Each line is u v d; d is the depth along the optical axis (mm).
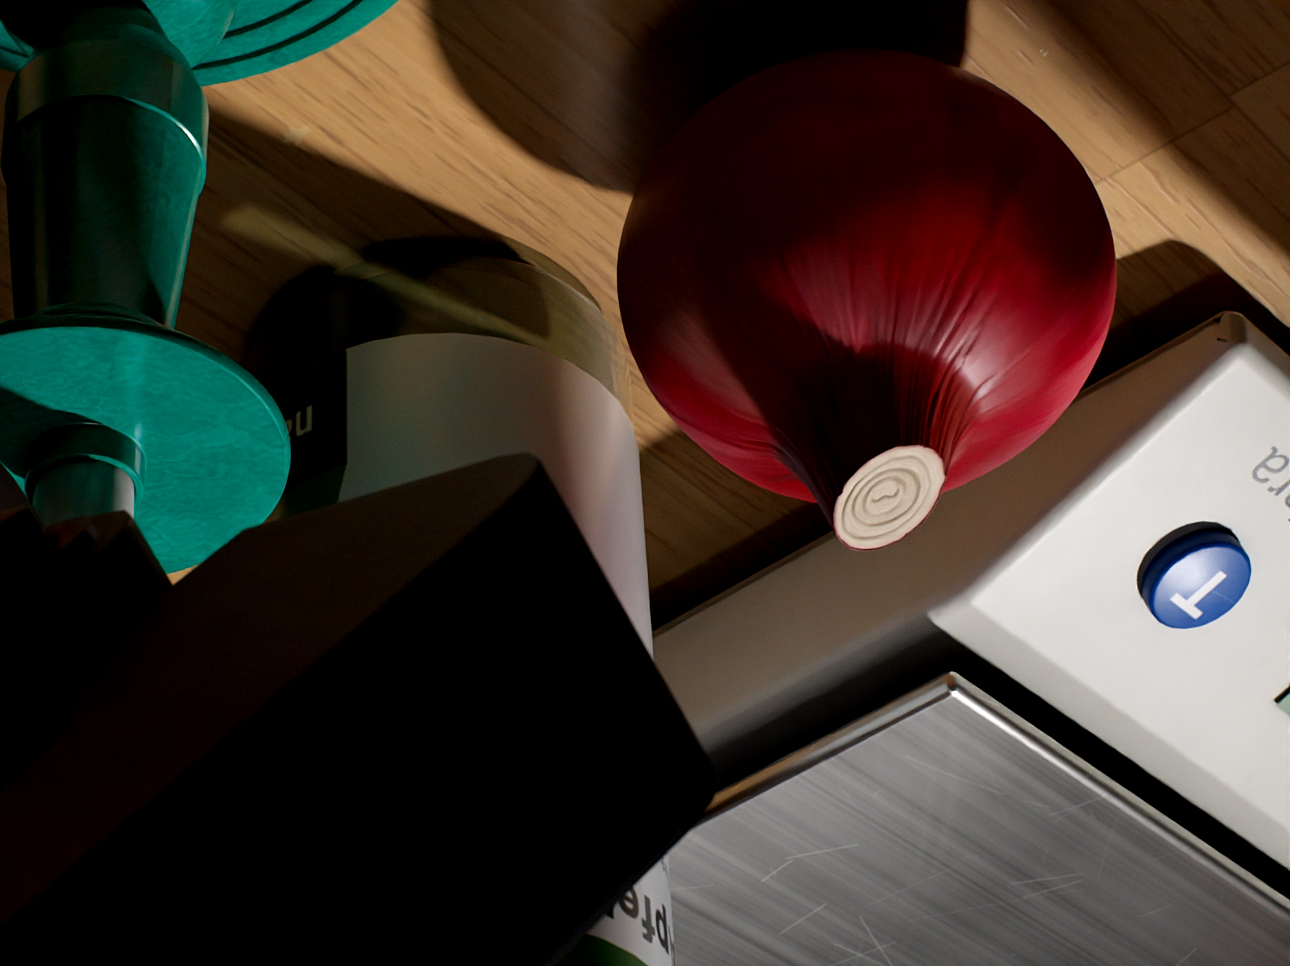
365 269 555
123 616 116
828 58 492
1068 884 623
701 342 488
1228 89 533
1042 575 576
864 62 488
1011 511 573
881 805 598
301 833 93
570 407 537
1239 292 573
